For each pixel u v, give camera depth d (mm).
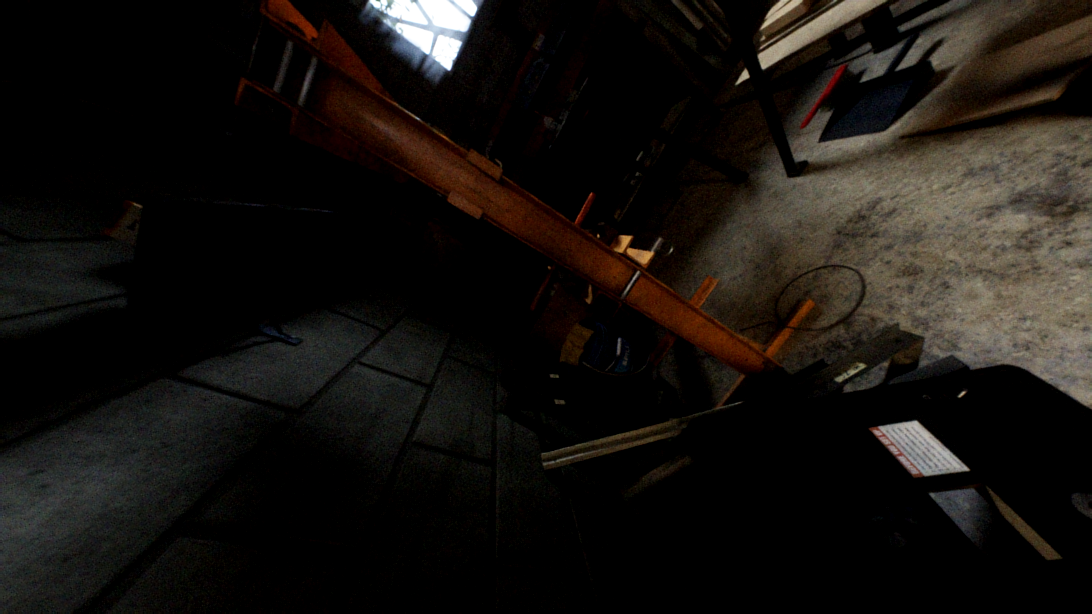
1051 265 461
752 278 1007
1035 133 539
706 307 1139
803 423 501
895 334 604
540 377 975
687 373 1076
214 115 1344
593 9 1393
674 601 536
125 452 312
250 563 293
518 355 1258
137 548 258
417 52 1699
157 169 963
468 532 451
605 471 813
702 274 1243
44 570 218
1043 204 496
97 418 323
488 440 670
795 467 457
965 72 676
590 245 581
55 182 625
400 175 784
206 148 1383
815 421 496
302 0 1509
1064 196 476
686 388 1049
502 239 2157
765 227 1053
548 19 1497
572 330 1371
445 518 451
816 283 807
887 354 584
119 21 981
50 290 416
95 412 326
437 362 853
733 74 1787
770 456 481
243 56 365
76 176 686
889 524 332
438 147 465
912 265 634
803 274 848
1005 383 430
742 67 1725
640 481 682
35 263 438
